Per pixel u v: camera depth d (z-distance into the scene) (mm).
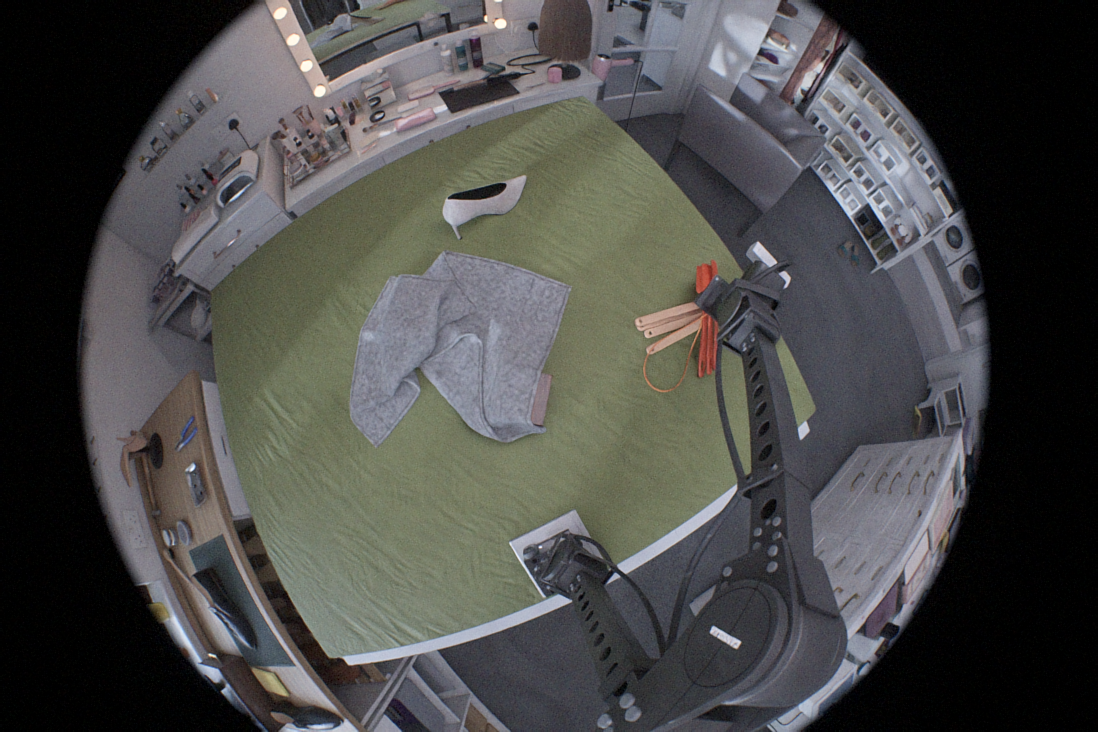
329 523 604
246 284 741
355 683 757
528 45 1159
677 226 753
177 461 609
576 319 700
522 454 641
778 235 1770
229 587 526
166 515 561
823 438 1474
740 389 663
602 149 813
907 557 477
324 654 736
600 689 161
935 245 1915
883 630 397
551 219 756
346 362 684
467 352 676
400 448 644
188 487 593
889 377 1541
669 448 639
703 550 216
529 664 1246
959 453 535
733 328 378
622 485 625
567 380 672
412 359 629
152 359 823
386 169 810
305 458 636
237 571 543
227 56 432
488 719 1054
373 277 729
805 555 116
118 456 470
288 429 650
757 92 1267
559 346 687
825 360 1578
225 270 1003
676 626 191
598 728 103
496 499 622
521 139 823
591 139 823
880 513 795
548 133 828
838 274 1718
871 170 1303
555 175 788
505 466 636
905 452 917
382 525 607
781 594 96
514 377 579
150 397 760
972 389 930
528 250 737
